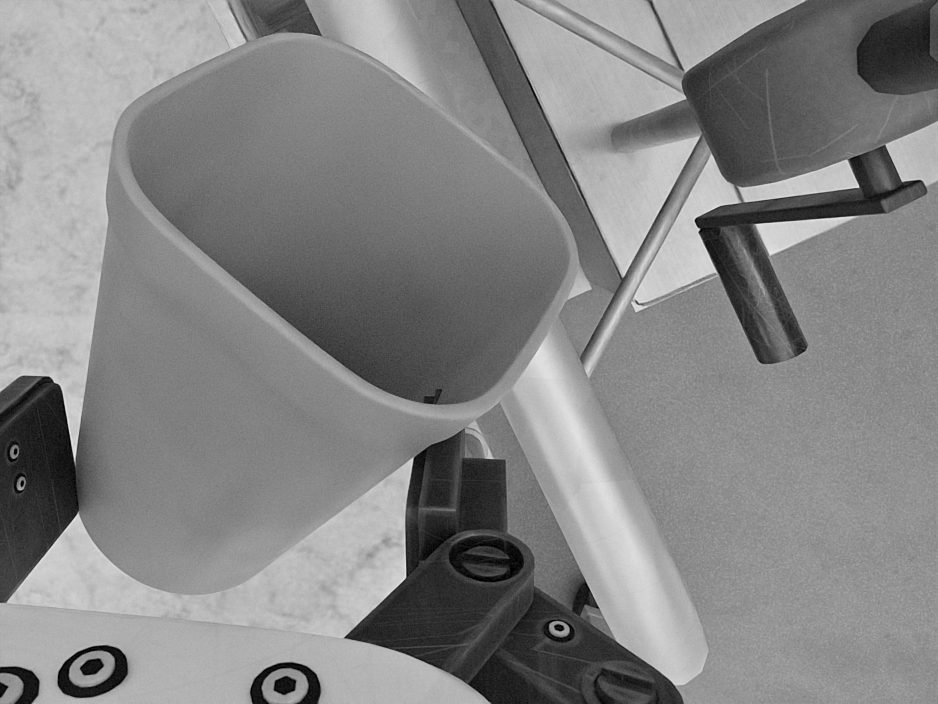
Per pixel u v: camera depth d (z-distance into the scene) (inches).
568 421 8.64
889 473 43.78
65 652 3.21
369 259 6.41
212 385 4.41
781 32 13.09
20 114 11.50
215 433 4.66
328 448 4.27
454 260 6.02
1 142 11.58
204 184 5.81
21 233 11.69
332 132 6.00
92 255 11.60
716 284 43.81
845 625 44.93
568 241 5.24
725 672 46.03
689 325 44.21
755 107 13.74
